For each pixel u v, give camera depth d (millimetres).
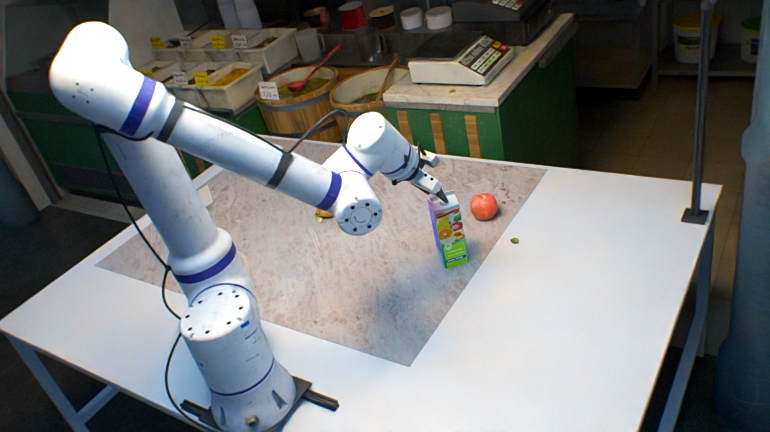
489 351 1555
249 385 1417
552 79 2697
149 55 3646
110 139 1304
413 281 1831
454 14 2670
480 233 1953
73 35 1225
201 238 1458
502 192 2114
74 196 4479
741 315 1830
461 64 2338
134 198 3985
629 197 1949
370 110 2679
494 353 1546
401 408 1467
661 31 4171
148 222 2452
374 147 1449
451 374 1520
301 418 1504
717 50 3951
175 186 1385
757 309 1769
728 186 3044
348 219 1356
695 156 1695
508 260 1822
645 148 3467
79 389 2812
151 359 1789
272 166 1281
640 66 4042
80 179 4202
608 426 1319
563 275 1723
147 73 3275
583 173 2109
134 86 1143
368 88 3028
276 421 1471
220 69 3251
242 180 2576
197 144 1217
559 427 1341
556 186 2080
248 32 3549
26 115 4074
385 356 1611
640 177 2024
